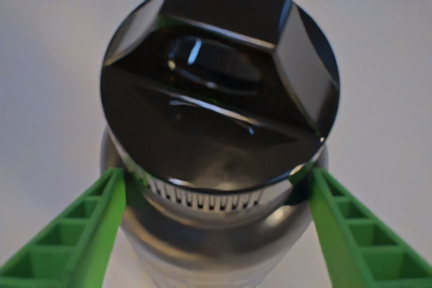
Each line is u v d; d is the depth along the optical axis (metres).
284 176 0.122
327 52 0.132
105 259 0.134
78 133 0.356
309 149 0.124
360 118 0.362
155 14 0.104
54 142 0.354
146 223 0.163
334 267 0.126
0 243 0.331
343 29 0.385
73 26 0.383
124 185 0.164
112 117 0.126
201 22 0.102
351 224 0.125
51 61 0.374
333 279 0.127
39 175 0.346
